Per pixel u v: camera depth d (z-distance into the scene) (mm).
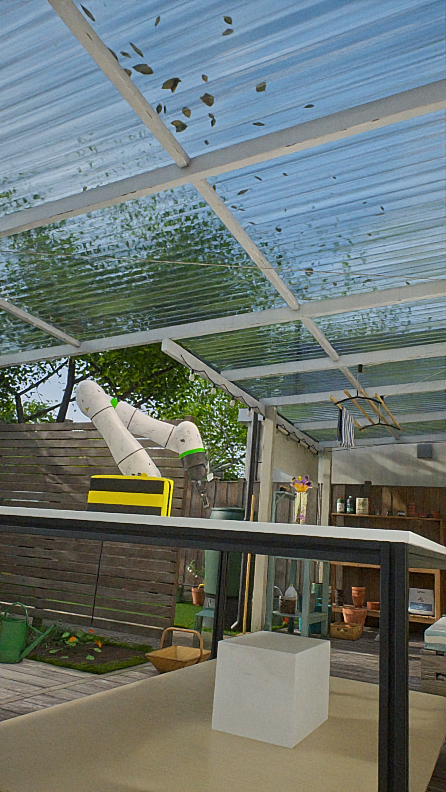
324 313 3716
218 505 8476
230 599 5802
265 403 5940
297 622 6687
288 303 3701
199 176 2438
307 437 7186
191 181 2471
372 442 7602
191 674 2571
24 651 3555
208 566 5985
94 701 2015
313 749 1711
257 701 1779
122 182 2604
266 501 5623
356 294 3641
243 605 5519
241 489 8370
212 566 5932
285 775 1491
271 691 1769
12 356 4879
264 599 5426
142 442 4810
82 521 1386
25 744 1551
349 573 7405
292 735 1709
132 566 4531
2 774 1348
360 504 7427
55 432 5264
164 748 1612
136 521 1307
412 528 7220
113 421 2226
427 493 7254
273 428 5817
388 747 979
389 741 986
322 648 2019
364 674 4116
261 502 5643
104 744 1602
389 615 1034
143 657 3933
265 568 5478
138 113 2171
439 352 4357
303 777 1488
